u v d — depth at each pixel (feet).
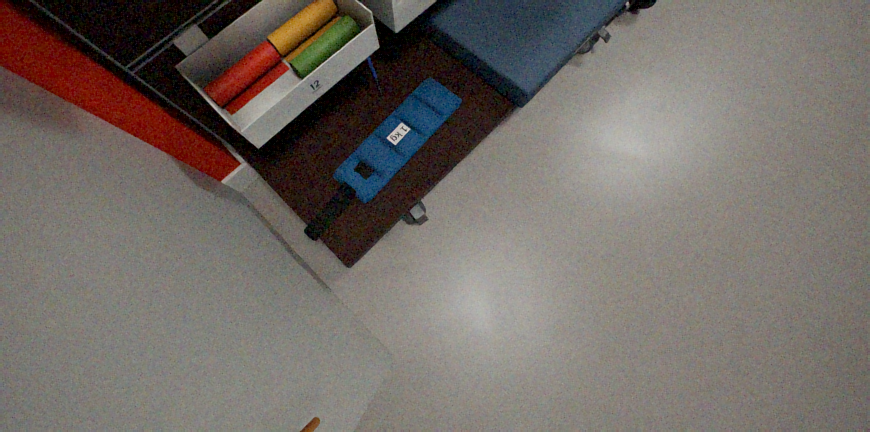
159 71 1.701
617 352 2.444
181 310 0.932
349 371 1.556
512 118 2.930
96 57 1.567
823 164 2.795
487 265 2.616
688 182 2.767
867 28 3.144
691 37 3.130
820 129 2.878
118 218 1.038
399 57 2.621
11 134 0.931
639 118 2.919
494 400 2.375
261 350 1.101
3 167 0.806
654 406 2.349
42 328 0.577
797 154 2.820
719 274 2.575
